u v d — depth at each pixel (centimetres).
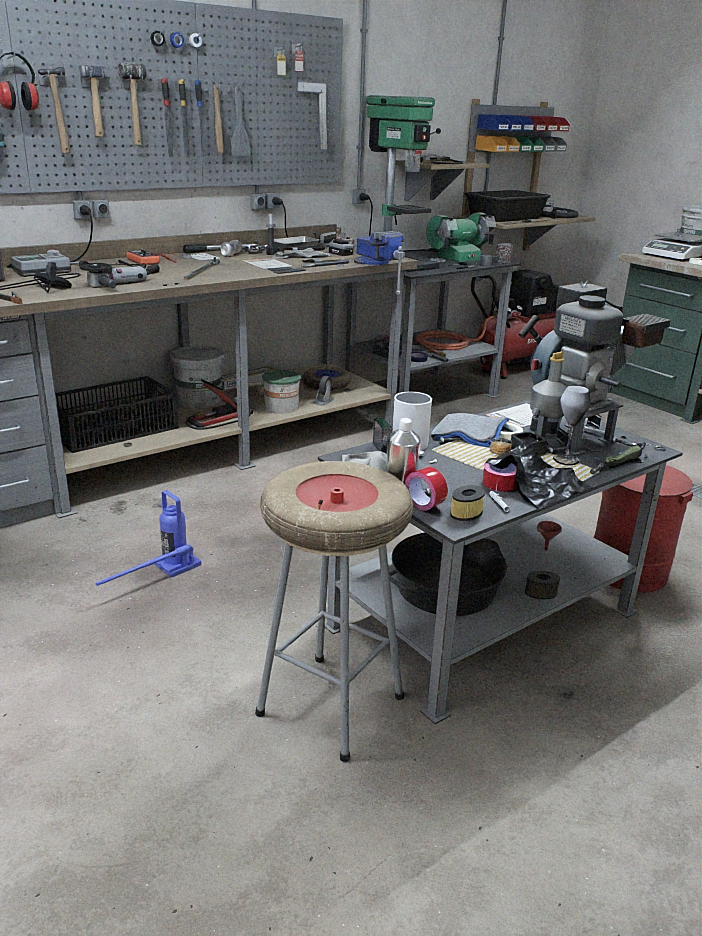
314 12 379.6
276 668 241.5
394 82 420.9
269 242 379.4
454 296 505.8
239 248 378.1
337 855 182.5
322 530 181.6
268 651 213.8
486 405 459.4
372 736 217.1
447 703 230.0
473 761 210.1
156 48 337.8
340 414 438.2
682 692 237.9
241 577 286.5
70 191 342.3
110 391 387.2
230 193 387.4
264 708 222.5
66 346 365.9
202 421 369.0
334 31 384.4
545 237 537.7
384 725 221.0
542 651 253.5
